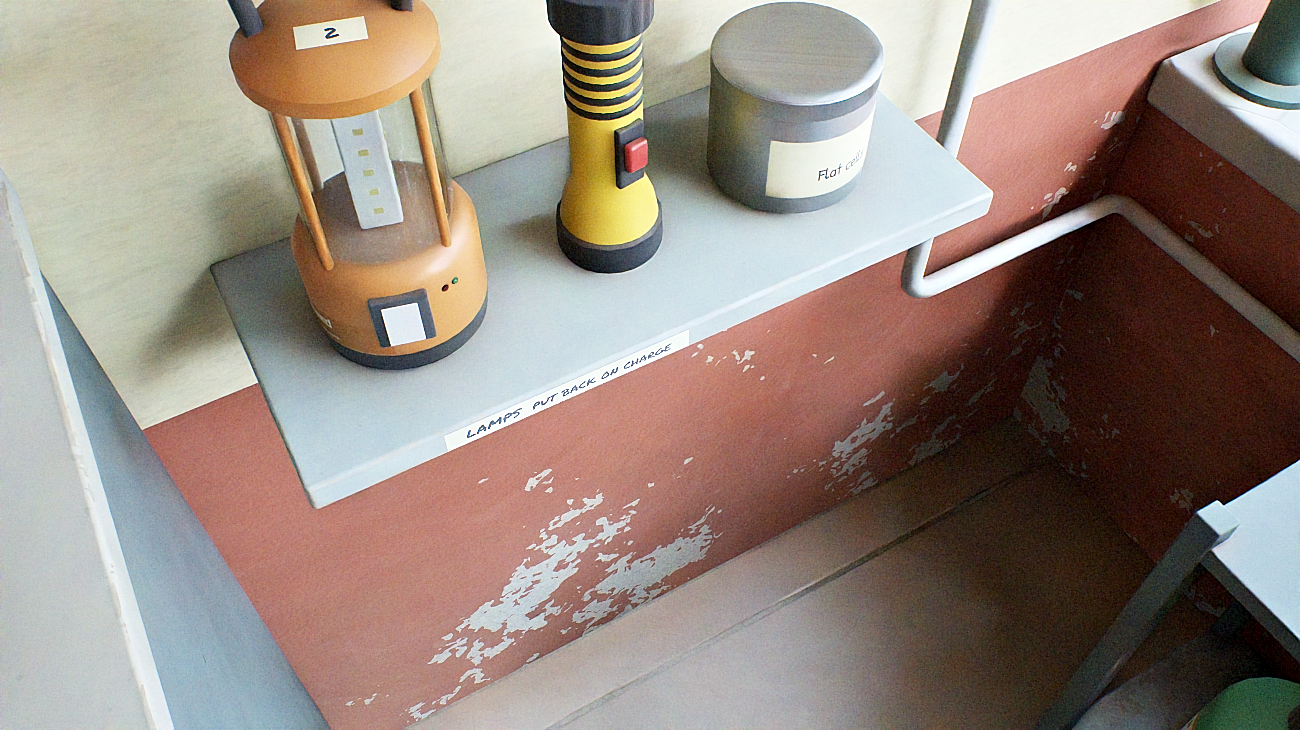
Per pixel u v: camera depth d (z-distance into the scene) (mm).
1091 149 1090
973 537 1370
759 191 662
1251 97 988
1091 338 1284
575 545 1125
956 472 1431
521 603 1155
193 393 716
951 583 1330
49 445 433
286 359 602
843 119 621
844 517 1389
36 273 510
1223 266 1073
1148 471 1287
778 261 646
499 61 654
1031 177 1069
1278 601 724
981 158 999
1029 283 1232
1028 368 1406
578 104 564
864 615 1304
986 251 1070
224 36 557
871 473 1387
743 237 659
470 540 1016
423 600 1049
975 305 1202
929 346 1216
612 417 991
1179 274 1127
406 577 1005
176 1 532
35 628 384
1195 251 1068
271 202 642
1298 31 951
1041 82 961
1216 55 1022
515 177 695
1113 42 974
